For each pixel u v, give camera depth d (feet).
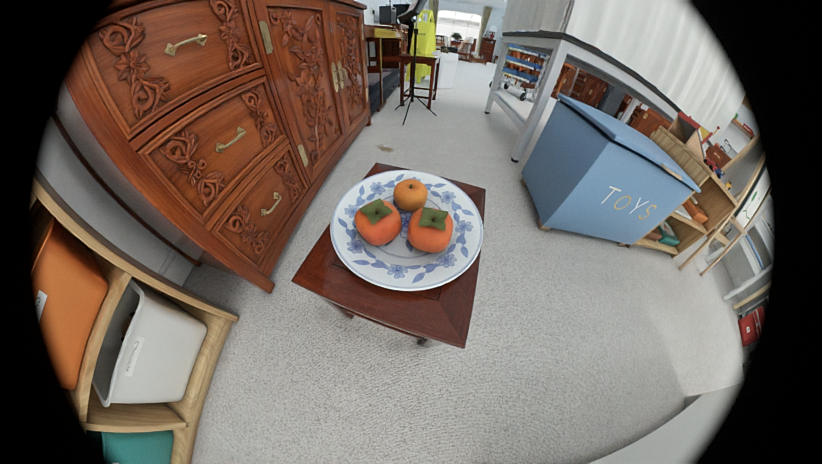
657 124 4.067
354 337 1.554
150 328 0.698
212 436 0.830
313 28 1.409
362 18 2.238
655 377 0.983
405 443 1.050
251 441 0.907
